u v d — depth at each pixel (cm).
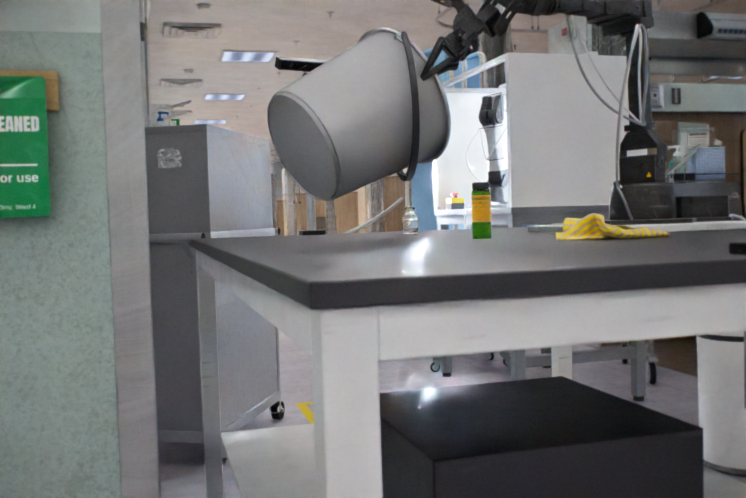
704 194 356.5
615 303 67.4
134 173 125.2
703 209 167.1
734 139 483.8
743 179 448.6
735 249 76.4
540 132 311.7
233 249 127.1
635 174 166.9
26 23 120.6
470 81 434.5
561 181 314.8
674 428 103.5
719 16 464.9
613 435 101.3
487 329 64.4
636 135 166.2
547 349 404.8
